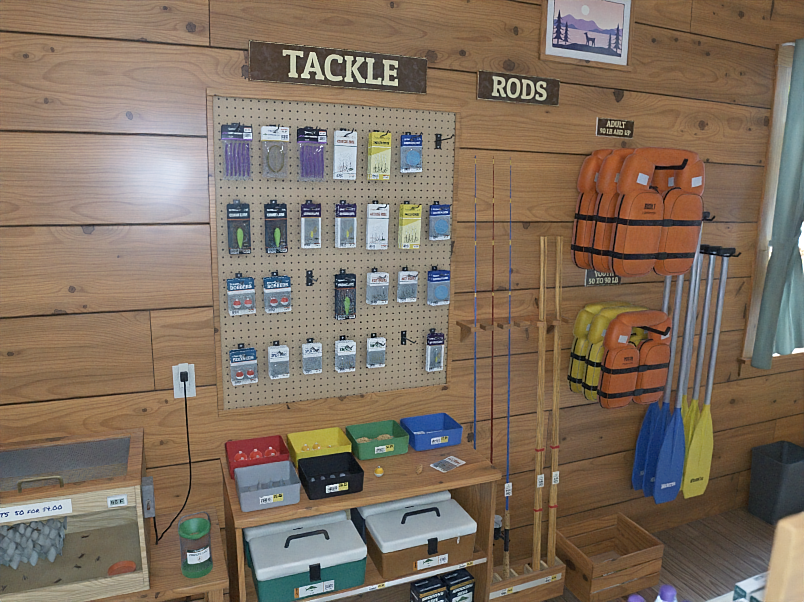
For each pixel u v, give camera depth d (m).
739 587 0.952
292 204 2.011
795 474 3.066
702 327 2.739
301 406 2.153
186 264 1.934
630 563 2.537
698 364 2.771
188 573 1.709
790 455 3.288
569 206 2.471
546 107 2.341
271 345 2.074
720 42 2.626
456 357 2.396
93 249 1.819
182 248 1.920
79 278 1.819
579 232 2.433
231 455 2.073
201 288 1.967
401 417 2.350
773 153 2.862
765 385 3.196
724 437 3.141
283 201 1.998
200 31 1.819
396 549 1.959
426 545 2.004
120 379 1.920
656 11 2.460
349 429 2.233
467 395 2.450
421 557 2.008
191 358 1.996
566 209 2.468
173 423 2.013
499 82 2.230
